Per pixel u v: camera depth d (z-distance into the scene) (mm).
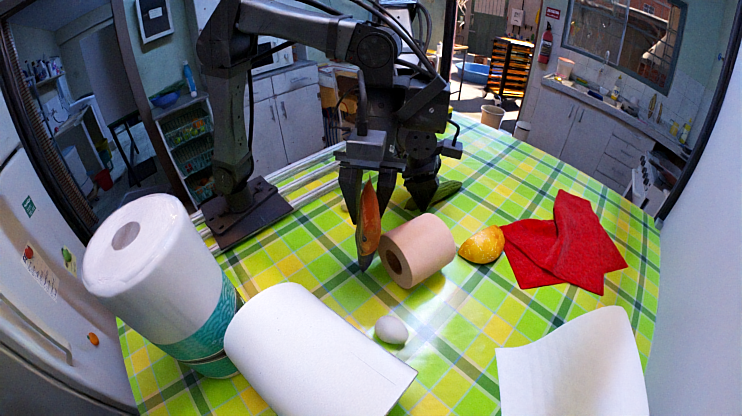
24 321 188
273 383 242
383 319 397
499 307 443
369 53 298
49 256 377
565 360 299
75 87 2683
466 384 348
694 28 658
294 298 319
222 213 571
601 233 556
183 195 1970
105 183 2151
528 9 4842
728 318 121
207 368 301
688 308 249
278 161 2059
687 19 673
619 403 188
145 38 1108
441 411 321
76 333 363
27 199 324
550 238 548
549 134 1963
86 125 2417
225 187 522
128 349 353
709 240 251
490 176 739
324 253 544
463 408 321
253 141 1808
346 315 444
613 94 1606
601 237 546
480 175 742
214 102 390
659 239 527
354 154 301
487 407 317
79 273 518
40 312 255
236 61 360
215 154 471
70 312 380
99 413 326
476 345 394
